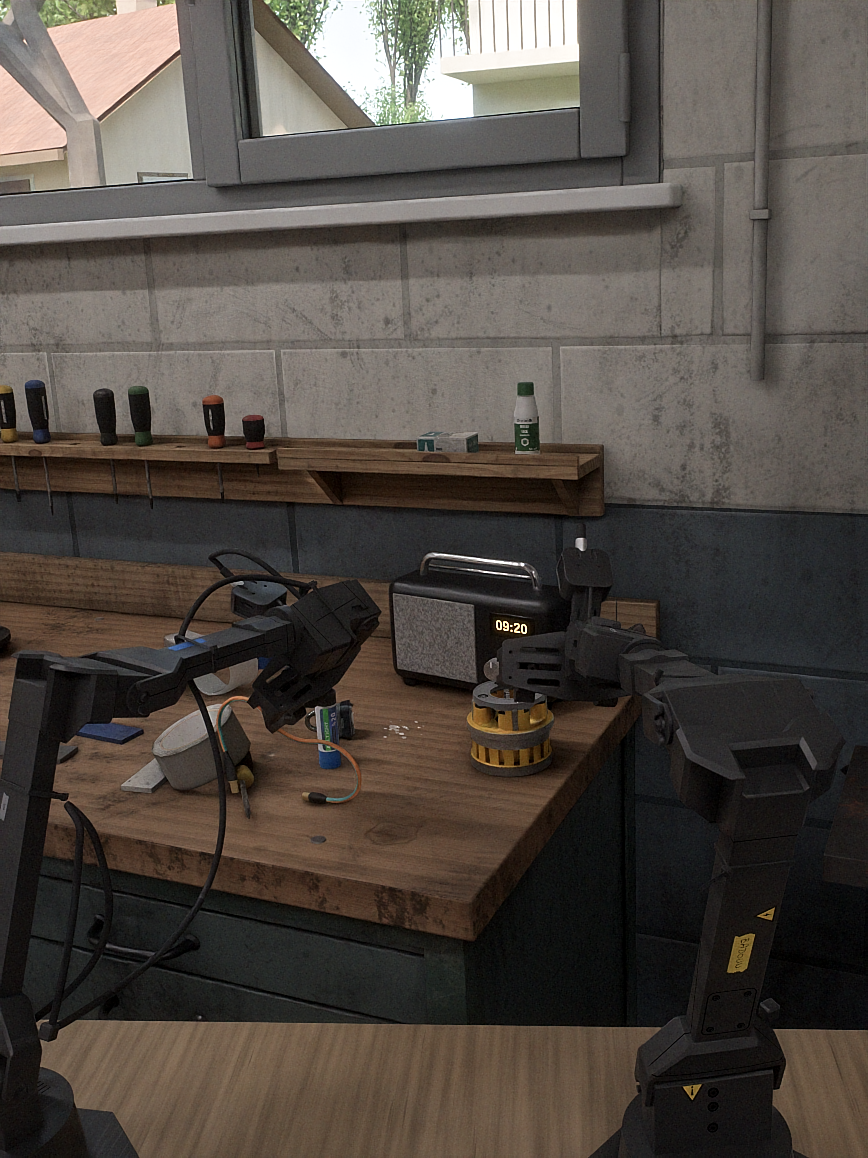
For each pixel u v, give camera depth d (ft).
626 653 3.133
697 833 5.922
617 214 5.282
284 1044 3.787
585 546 3.826
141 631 6.565
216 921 4.415
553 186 5.357
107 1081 3.659
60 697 3.039
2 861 3.064
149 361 6.483
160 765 4.571
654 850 6.042
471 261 5.607
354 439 6.062
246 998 4.457
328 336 6.011
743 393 5.267
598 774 5.352
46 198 6.466
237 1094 3.574
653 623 5.625
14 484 7.005
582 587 3.736
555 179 5.345
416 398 5.906
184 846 4.168
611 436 5.558
